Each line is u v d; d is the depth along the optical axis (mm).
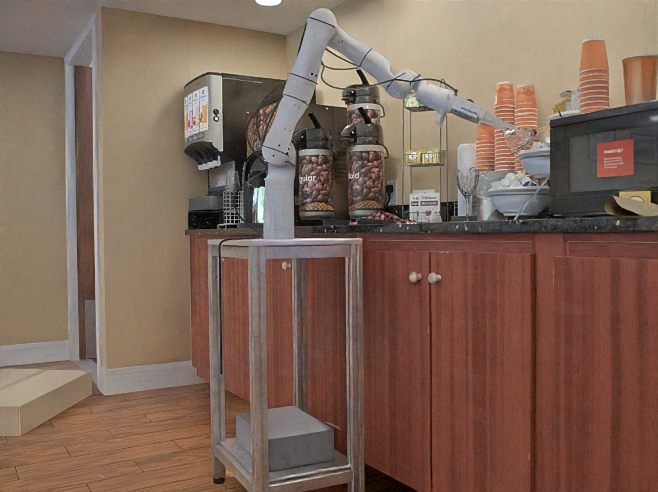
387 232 2024
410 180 2990
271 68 3979
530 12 2358
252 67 3914
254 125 3189
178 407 3224
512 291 1593
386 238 2077
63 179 4458
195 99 3435
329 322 2354
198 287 3553
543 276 1533
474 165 2521
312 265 2454
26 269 4342
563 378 1464
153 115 3610
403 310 1974
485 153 2438
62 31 3871
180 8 3518
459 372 1763
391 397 2035
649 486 1282
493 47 2522
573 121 1729
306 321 2359
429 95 2021
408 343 1956
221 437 2224
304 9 3566
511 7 2437
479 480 1702
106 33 3473
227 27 3829
